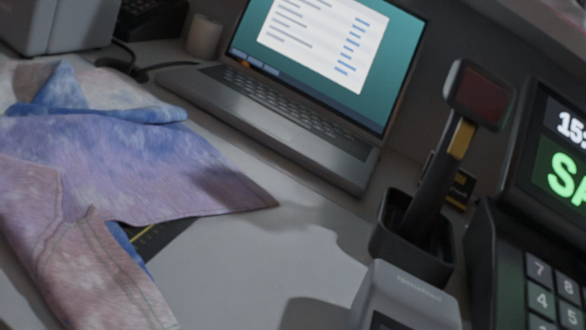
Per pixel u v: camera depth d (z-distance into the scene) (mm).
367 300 330
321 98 824
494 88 423
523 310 401
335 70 822
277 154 628
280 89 836
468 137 455
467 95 432
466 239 594
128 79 620
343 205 577
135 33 780
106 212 329
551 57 755
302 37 833
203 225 410
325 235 491
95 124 391
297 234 468
